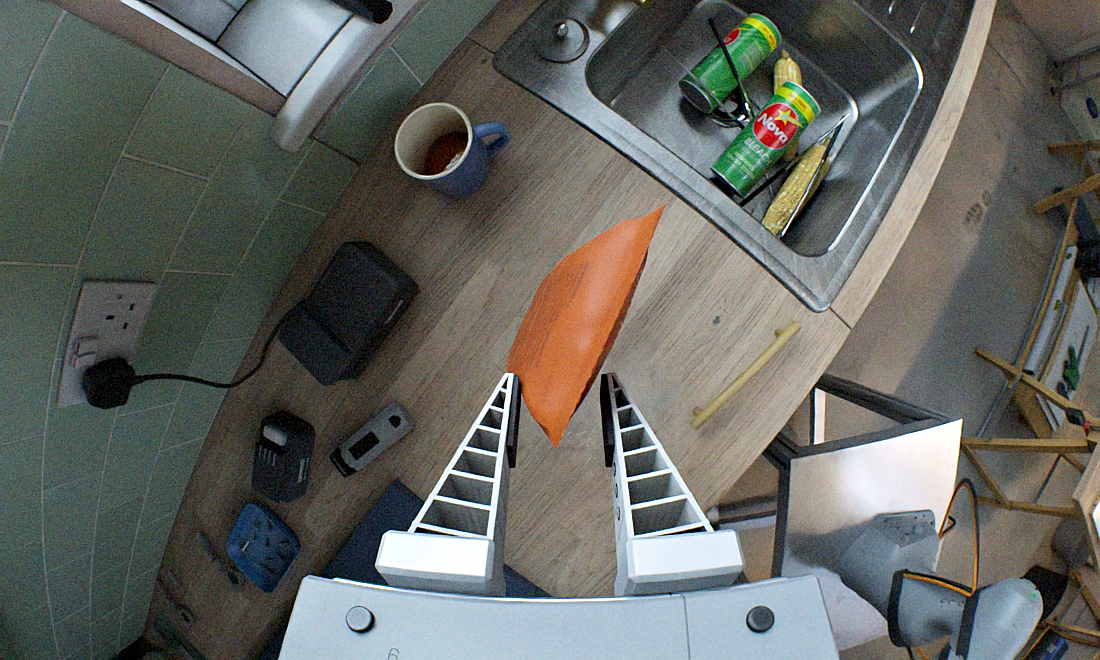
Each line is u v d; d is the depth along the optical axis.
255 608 0.572
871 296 0.450
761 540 1.341
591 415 0.495
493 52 0.497
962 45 0.406
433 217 0.510
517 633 0.076
